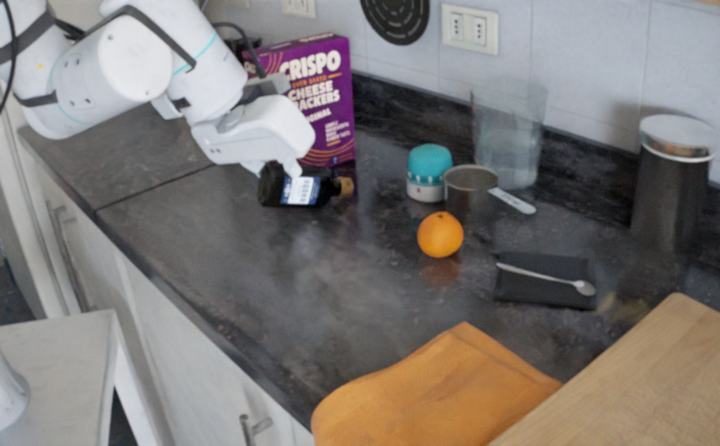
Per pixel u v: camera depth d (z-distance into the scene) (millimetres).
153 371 1203
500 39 1026
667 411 535
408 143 1148
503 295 738
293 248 861
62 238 1237
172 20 713
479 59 1077
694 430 511
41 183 1453
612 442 512
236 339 702
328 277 798
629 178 914
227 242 885
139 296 1041
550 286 741
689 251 796
